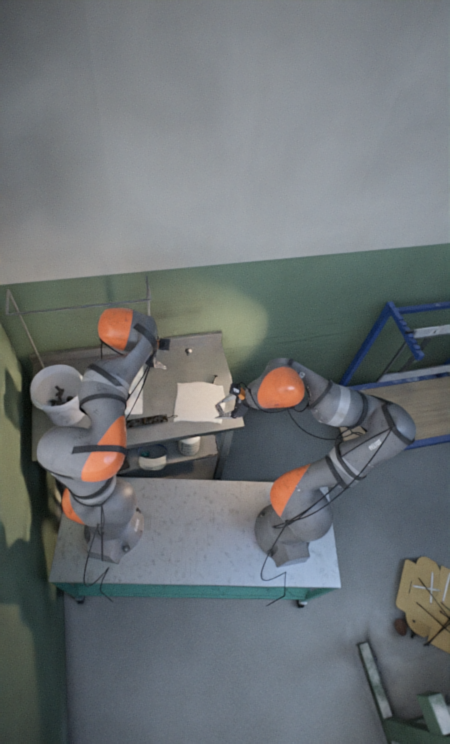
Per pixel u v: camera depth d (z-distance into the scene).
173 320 2.019
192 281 1.834
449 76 1.336
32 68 1.089
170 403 1.984
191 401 1.998
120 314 1.285
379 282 2.115
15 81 1.104
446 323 2.582
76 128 1.229
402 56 1.257
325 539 1.858
